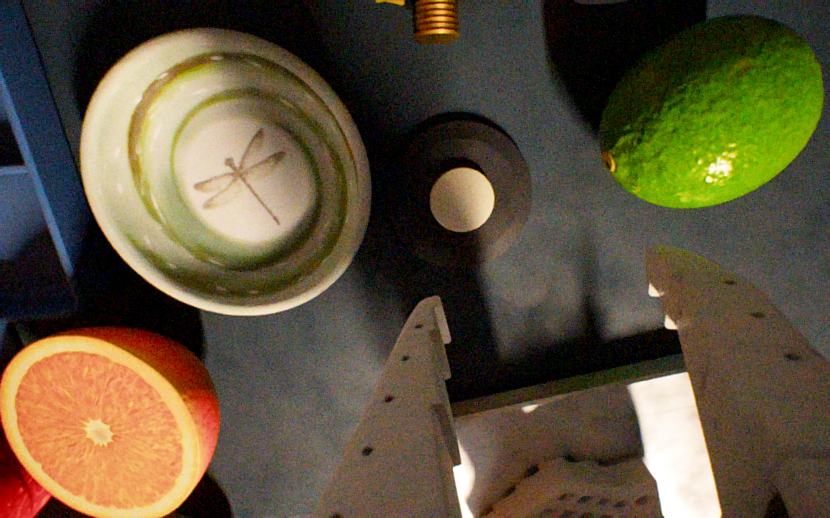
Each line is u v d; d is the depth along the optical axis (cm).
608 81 15.1
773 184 16.7
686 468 19.2
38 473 14.7
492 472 18.6
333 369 18.2
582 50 14.8
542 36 14.5
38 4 13.4
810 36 15.1
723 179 11.3
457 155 15.1
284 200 14.9
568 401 17.7
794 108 10.4
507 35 14.5
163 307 16.9
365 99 14.9
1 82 12.1
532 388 18.5
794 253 17.7
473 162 15.2
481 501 19.1
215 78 13.2
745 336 5.9
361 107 14.9
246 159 14.4
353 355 18.1
